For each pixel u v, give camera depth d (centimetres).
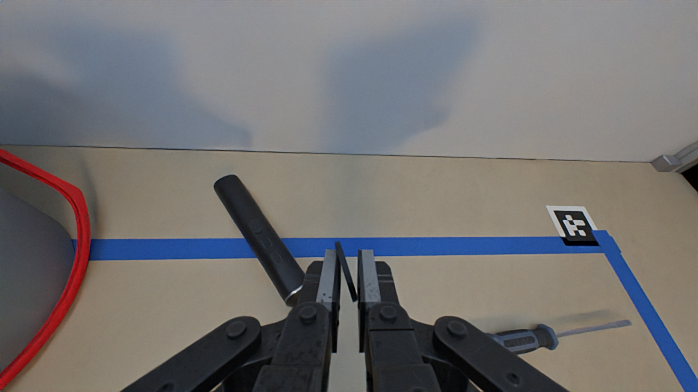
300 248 39.0
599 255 44.2
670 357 36.5
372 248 40.3
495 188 49.5
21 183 39.6
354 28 31.3
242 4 28.5
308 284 9.8
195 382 5.7
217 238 38.4
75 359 29.3
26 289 27.8
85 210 34.3
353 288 9.6
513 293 39.0
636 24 32.9
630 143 52.5
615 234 46.9
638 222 48.9
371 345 6.7
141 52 32.1
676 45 35.6
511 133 48.0
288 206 42.6
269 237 34.9
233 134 44.1
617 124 47.8
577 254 43.8
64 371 28.7
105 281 33.8
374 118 43.1
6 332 26.6
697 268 44.9
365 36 32.1
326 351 7.7
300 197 43.7
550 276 41.1
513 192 49.5
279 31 31.1
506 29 32.5
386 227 42.5
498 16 31.2
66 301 30.7
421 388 5.2
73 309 31.8
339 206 43.6
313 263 11.2
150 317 32.3
